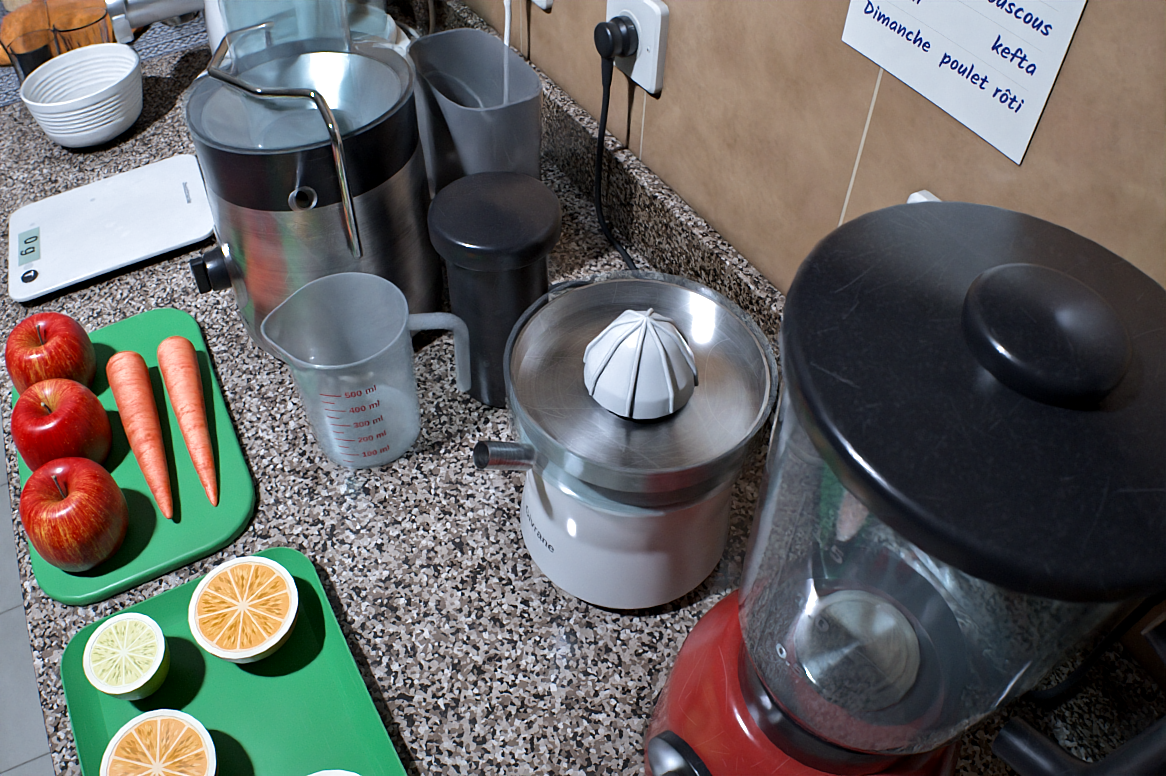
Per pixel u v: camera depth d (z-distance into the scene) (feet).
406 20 3.799
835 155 1.841
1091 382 0.667
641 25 2.249
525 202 1.915
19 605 4.830
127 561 1.846
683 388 1.558
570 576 1.801
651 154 2.535
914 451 0.665
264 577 1.746
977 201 1.538
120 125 2.994
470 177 1.978
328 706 1.683
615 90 2.576
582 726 1.696
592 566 1.744
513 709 1.714
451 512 2.031
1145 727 1.479
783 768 1.181
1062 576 0.598
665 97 2.350
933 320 0.763
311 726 1.651
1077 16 1.195
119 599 1.817
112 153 3.031
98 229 2.621
